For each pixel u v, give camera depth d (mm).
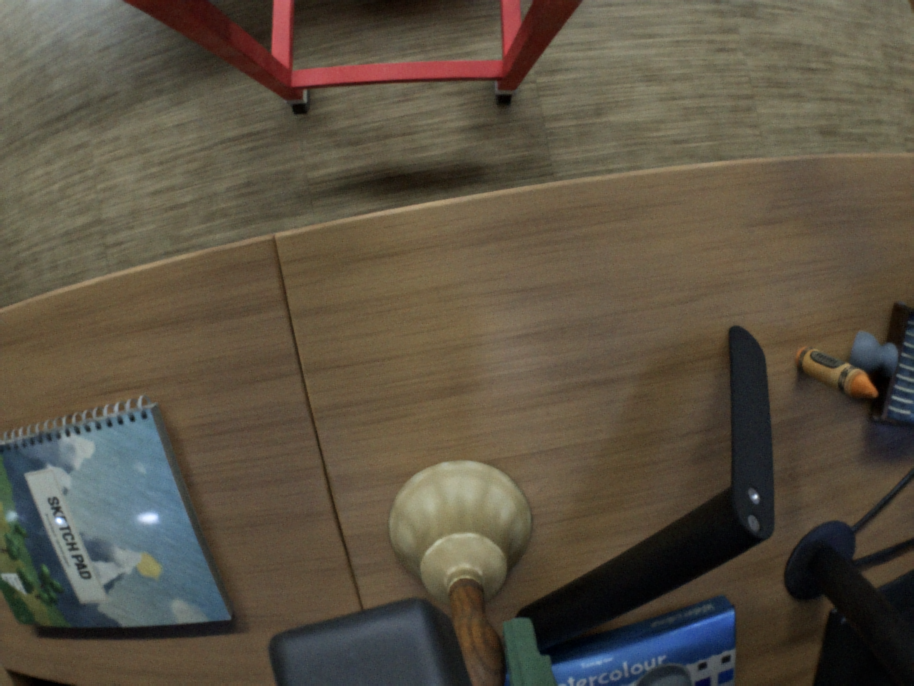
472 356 358
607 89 1199
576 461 372
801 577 394
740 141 1223
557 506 378
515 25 978
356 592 388
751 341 353
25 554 367
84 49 1133
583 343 358
